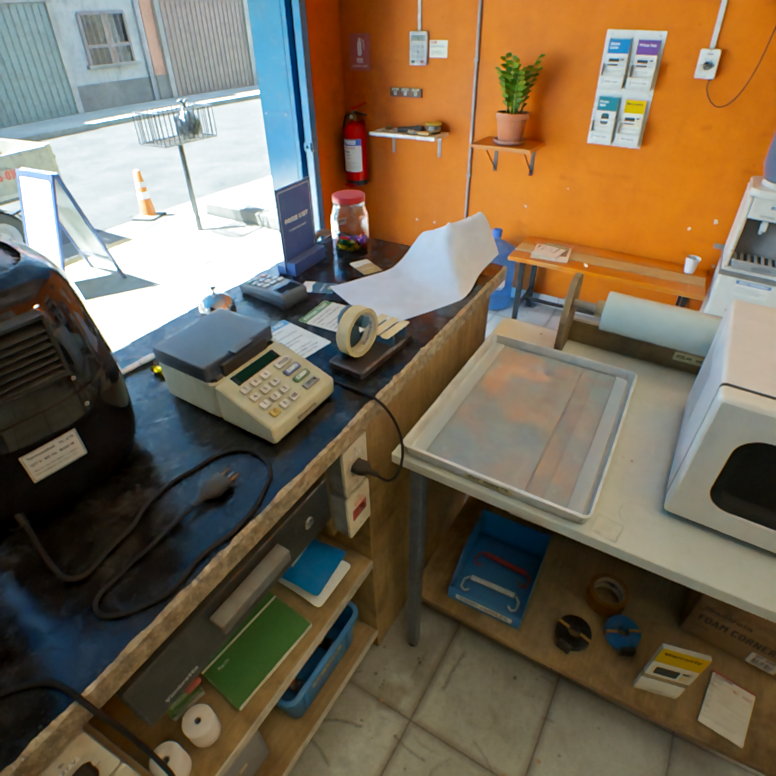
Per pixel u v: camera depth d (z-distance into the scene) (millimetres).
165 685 594
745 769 1151
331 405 830
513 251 2729
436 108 2841
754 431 642
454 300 1124
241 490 683
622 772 1168
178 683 616
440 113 2845
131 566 583
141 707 565
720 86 2096
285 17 2394
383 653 1433
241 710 902
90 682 476
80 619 531
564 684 1347
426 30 2632
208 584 590
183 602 558
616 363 1164
